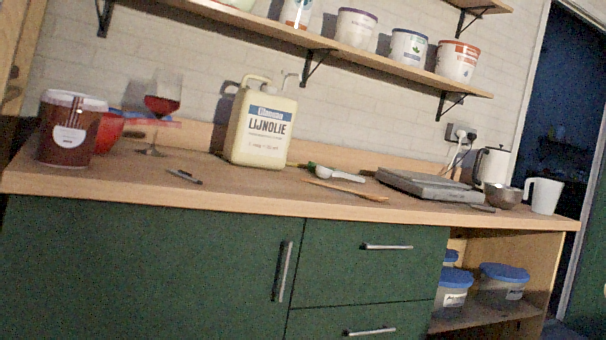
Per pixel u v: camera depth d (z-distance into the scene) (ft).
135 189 2.707
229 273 3.323
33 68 3.612
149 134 4.309
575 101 26.849
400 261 4.470
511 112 8.130
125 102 4.167
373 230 4.208
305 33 4.637
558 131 25.355
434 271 4.798
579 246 10.683
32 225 2.429
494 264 6.610
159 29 4.294
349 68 5.886
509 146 8.215
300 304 3.774
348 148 5.965
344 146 5.991
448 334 7.643
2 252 2.346
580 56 26.613
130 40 4.123
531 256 6.774
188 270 3.106
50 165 2.546
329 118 5.789
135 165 3.210
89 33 3.871
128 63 4.140
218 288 3.274
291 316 3.726
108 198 2.602
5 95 2.742
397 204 4.480
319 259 3.856
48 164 2.541
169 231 2.990
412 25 6.463
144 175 2.985
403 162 6.605
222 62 4.786
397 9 6.255
